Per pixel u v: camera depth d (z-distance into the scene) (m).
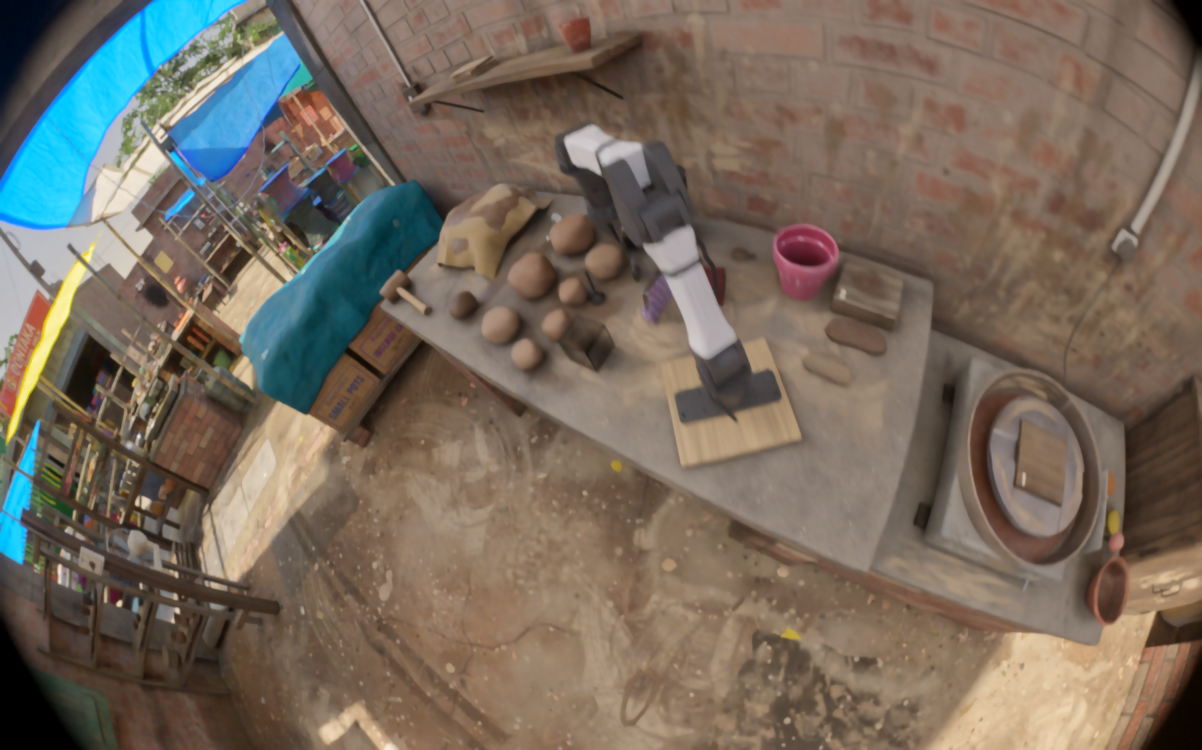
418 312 1.134
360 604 1.377
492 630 1.224
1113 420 0.436
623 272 0.971
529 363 0.839
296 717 1.000
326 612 1.374
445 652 1.194
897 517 0.613
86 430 0.994
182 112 1.689
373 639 1.263
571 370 0.845
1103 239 0.303
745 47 0.573
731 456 0.642
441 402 1.932
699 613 1.108
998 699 0.499
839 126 0.602
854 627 0.916
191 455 1.989
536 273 0.943
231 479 2.147
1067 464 0.384
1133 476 0.335
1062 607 0.315
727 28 0.556
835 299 0.719
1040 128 0.302
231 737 0.740
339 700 1.077
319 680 1.145
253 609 1.247
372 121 1.547
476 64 0.791
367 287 1.653
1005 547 0.375
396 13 0.842
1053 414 0.443
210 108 1.721
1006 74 0.287
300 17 0.971
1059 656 0.437
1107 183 0.238
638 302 0.902
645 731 0.897
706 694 0.934
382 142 1.683
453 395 1.935
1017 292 0.559
